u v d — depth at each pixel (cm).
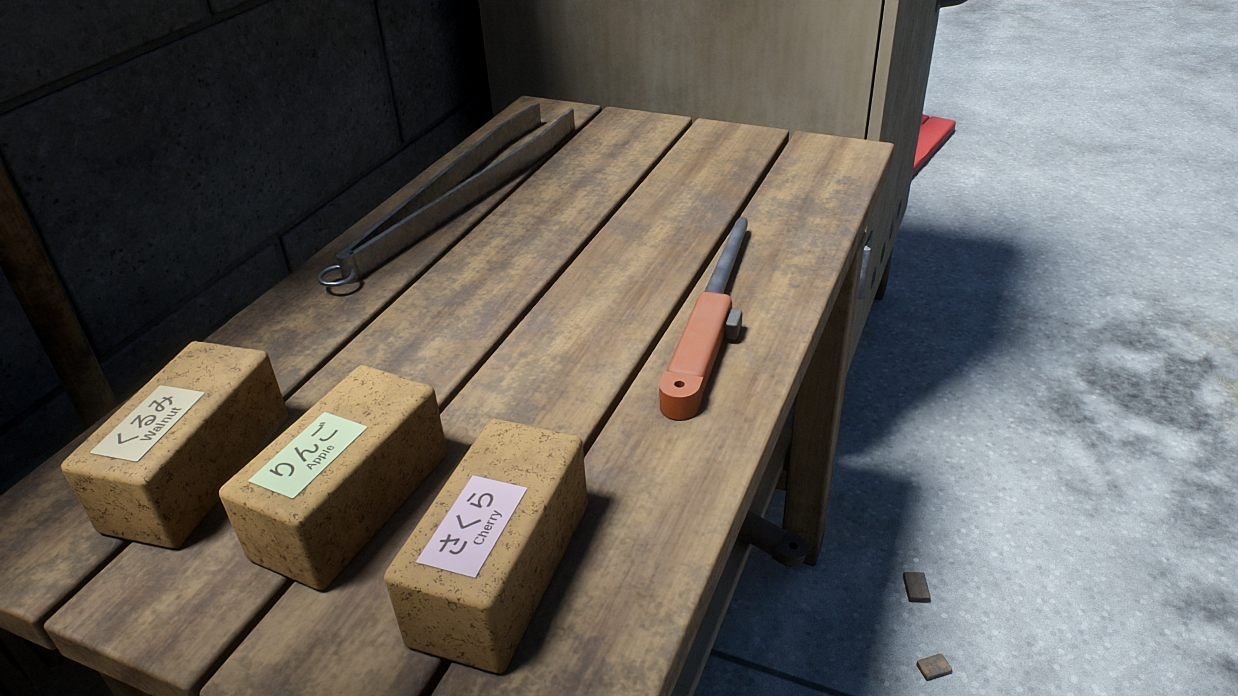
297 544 38.8
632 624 38.8
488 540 36.5
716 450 47.2
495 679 36.9
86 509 42.7
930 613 93.0
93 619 40.1
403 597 35.7
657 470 46.2
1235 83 201.5
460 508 38.0
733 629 92.4
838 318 78.9
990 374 123.5
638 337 55.5
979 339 129.9
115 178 65.8
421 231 66.0
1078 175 169.1
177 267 72.6
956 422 116.0
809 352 55.2
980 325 132.5
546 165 75.3
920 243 151.6
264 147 78.5
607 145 78.0
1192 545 98.8
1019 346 128.2
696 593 40.0
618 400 51.9
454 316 58.0
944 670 86.9
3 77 56.9
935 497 105.8
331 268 61.3
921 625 91.9
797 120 87.1
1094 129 185.0
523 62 95.4
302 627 39.3
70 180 62.6
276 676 37.4
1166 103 194.1
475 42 105.3
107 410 57.9
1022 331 131.0
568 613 39.4
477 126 109.6
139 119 66.6
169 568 42.2
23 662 55.4
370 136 91.5
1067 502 104.5
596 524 43.4
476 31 105.0
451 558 35.9
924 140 178.2
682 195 70.1
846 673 87.9
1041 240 151.0
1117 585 95.0
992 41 229.0
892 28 78.9
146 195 68.5
